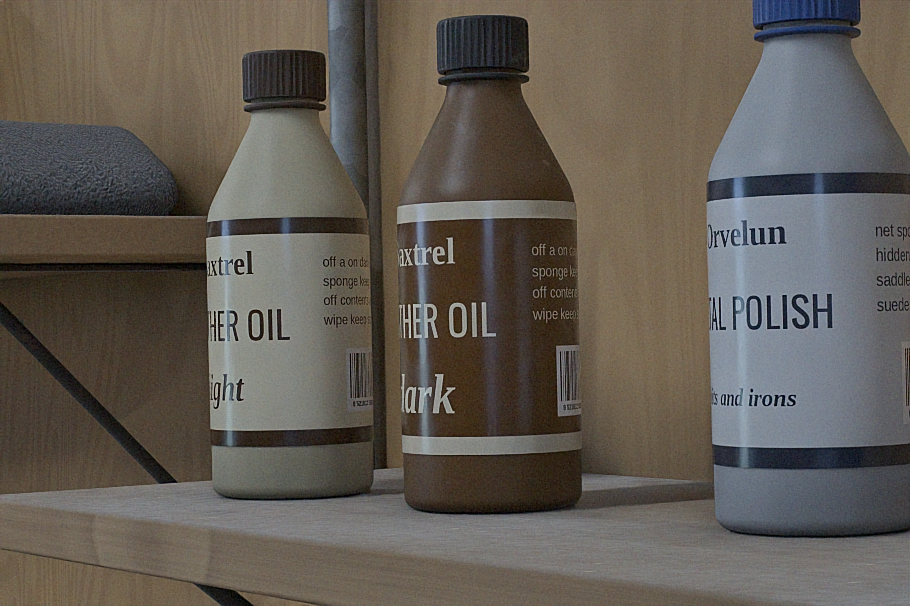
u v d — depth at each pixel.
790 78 0.650
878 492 0.637
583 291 0.936
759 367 0.641
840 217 0.634
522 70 0.766
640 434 0.906
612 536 0.656
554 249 0.747
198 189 1.217
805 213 0.635
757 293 0.641
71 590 1.359
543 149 0.756
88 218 1.043
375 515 0.748
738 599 0.511
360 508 0.778
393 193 1.056
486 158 0.744
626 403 0.914
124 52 1.289
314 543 0.666
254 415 0.821
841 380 0.634
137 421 1.282
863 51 0.799
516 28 0.758
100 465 1.323
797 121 0.642
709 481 0.872
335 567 0.656
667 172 0.890
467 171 0.742
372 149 1.070
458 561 0.604
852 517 0.634
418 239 0.748
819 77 0.648
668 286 0.891
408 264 0.753
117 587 1.307
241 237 0.823
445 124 0.756
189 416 1.229
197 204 1.218
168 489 0.893
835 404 0.634
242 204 0.825
